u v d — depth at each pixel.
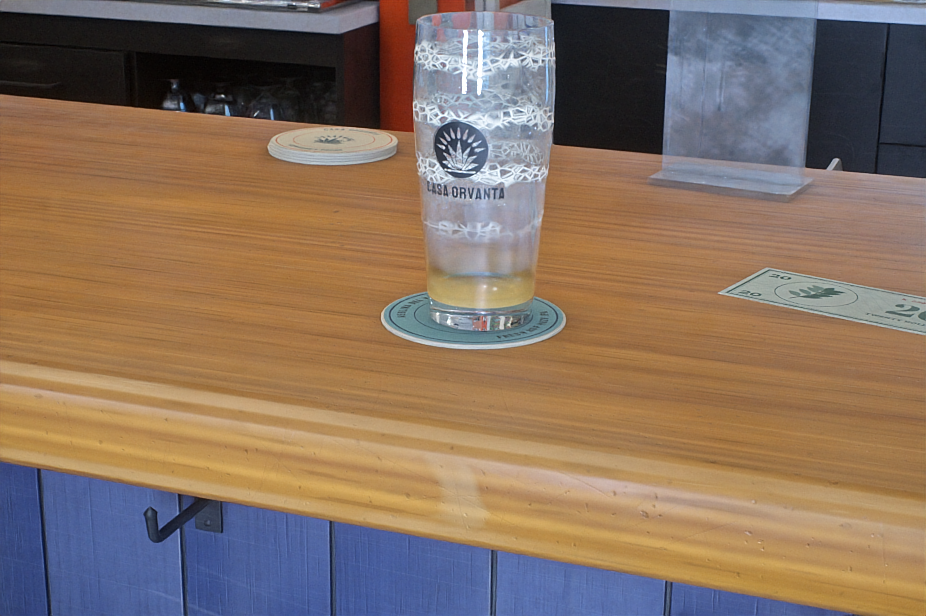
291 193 1.154
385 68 3.374
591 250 1.022
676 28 3.581
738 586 0.706
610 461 0.712
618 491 0.711
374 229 1.064
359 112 3.327
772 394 0.783
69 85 3.438
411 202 1.134
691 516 0.702
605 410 0.760
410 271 0.973
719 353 0.838
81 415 0.803
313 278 0.957
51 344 0.839
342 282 0.950
